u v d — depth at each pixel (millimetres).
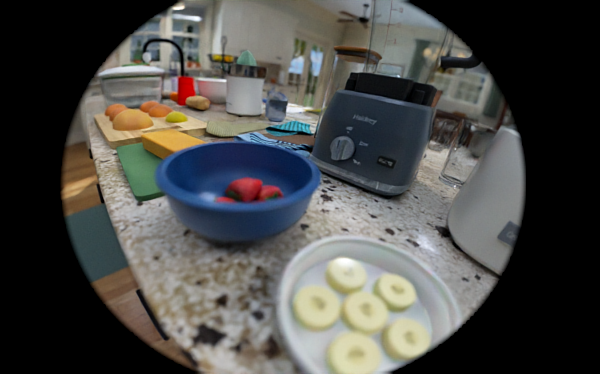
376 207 291
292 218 176
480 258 191
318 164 359
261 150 269
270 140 499
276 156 267
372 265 187
